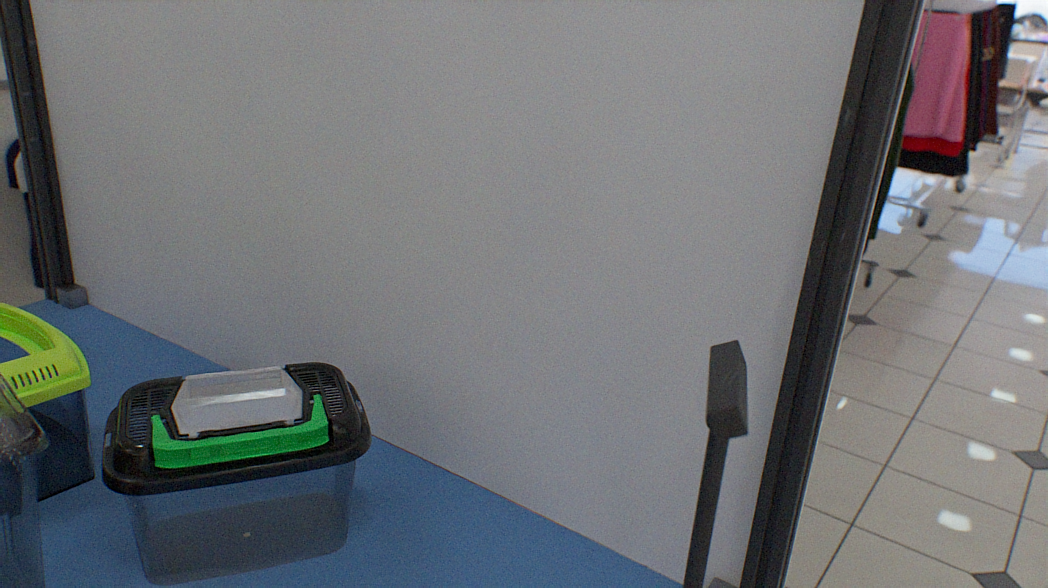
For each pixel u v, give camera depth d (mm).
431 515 1190
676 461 1053
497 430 1206
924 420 3250
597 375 1080
